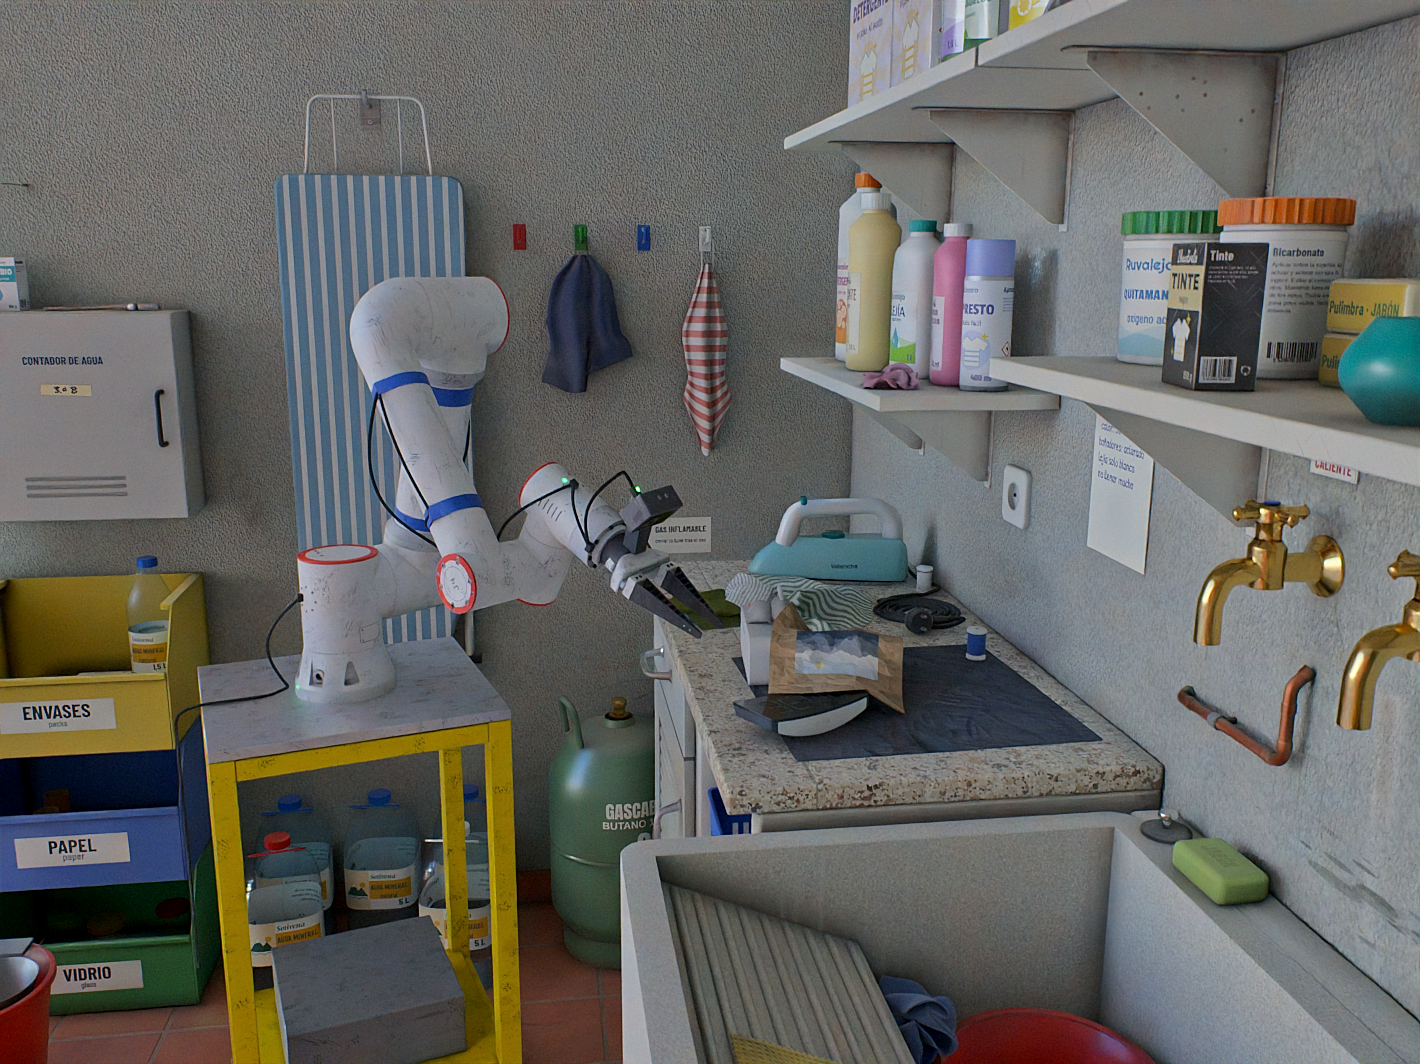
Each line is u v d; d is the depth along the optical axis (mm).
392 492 2490
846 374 1883
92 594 2514
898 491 2356
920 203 2008
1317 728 1099
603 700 2739
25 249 2369
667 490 1553
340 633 1799
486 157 2456
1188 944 1165
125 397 2324
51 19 2291
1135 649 1432
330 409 2439
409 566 1874
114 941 2359
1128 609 1447
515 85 2434
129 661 2555
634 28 2444
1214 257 862
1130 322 1109
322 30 2362
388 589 1841
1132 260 1100
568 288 2485
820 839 1274
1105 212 1478
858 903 1284
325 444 2451
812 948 1229
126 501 2365
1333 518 1069
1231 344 874
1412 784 981
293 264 2373
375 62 2388
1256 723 1193
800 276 2599
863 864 1275
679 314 2579
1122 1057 1232
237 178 2397
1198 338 874
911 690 1599
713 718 1500
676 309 2576
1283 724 1109
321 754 1686
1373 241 1009
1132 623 1438
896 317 1828
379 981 1951
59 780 2586
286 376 2422
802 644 1583
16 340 2274
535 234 2501
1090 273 1522
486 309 1762
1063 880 1314
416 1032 1895
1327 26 995
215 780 1632
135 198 2378
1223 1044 1108
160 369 2322
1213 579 1064
